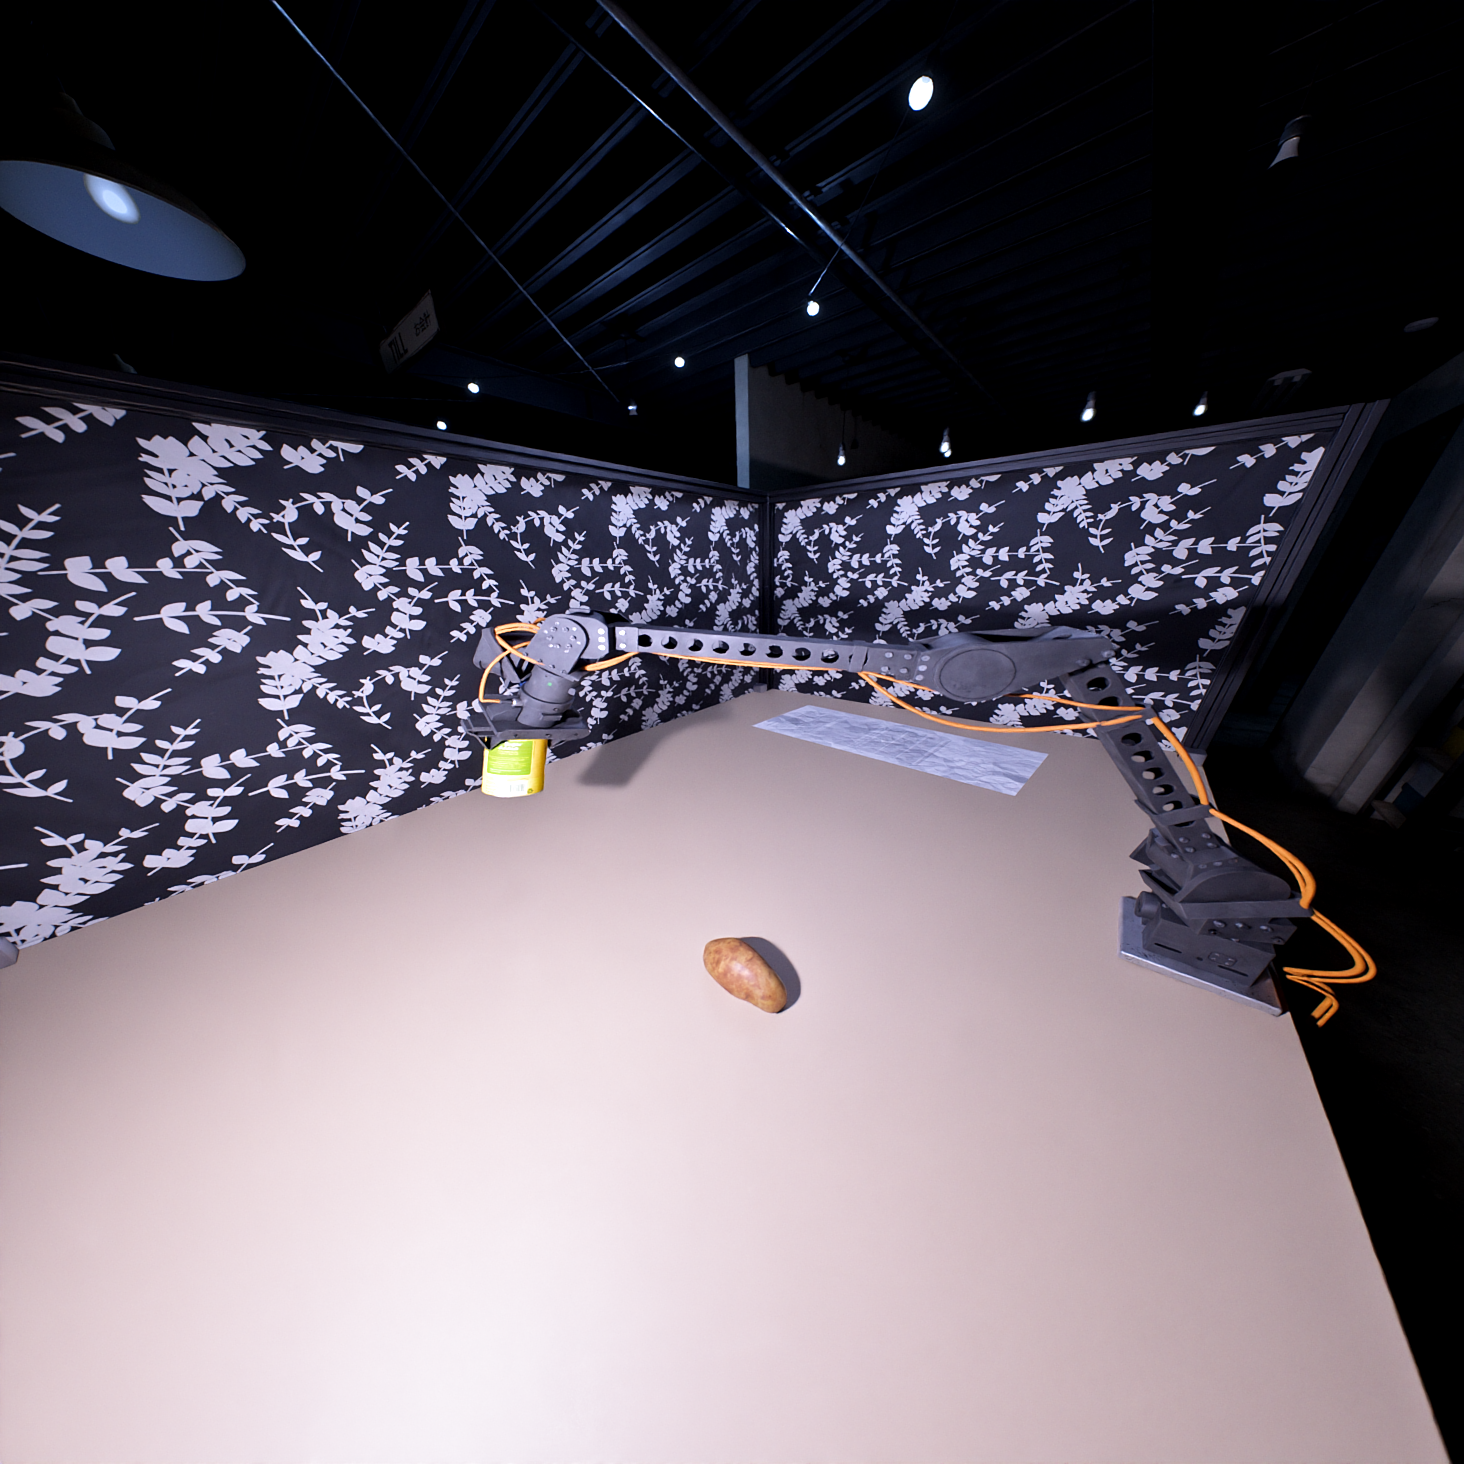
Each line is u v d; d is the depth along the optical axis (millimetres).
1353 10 1076
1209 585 943
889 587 1341
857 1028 455
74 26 1040
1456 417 1948
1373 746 1803
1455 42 1186
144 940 594
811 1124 377
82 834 599
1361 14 1085
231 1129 385
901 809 861
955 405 3428
